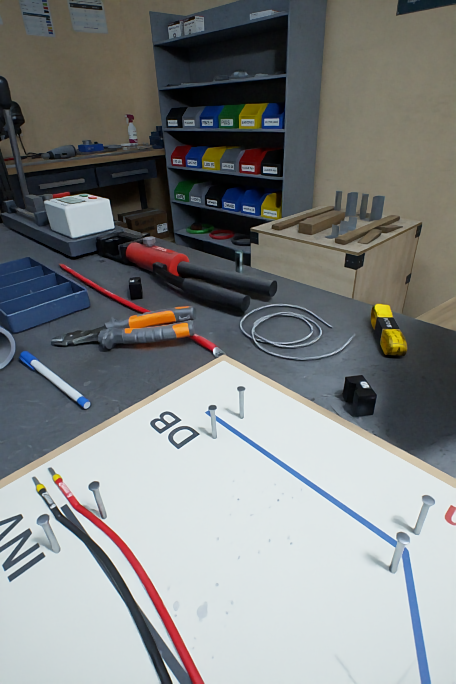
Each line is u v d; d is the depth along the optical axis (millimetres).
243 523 264
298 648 203
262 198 2470
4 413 397
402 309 2177
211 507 276
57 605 225
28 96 2870
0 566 246
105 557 244
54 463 317
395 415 372
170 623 211
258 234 1922
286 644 204
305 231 1810
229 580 233
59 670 199
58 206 778
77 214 778
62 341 498
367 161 2167
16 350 503
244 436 334
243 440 330
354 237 1696
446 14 1682
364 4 1887
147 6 2884
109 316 576
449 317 662
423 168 1979
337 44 2044
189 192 2934
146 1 2873
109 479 301
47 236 845
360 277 1662
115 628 214
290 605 220
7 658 204
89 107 3187
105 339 479
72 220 775
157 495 286
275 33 2223
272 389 388
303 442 325
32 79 2851
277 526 262
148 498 284
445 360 446
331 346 481
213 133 2852
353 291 1662
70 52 2958
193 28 2378
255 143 2618
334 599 222
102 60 3132
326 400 395
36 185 2441
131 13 3030
